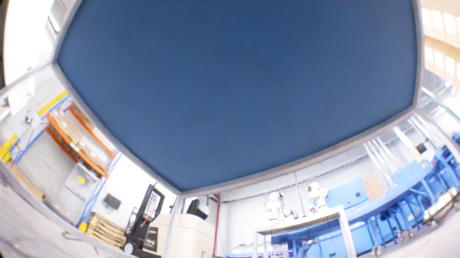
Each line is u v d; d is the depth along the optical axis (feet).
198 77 1.668
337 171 22.052
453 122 8.605
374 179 8.221
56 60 1.287
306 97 1.760
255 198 27.354
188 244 6.263
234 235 23.267
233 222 25.511
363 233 8.830
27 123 2.828
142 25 1.249
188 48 1.455
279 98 1.794
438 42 1.323
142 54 1.467
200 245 6.868
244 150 2.363
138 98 1.841
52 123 6.831
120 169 15.275
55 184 7.143
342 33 1.215
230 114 1.967
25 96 1.324
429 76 11.912
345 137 2.133
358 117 1.878
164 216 7.725
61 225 0.857
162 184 3.007
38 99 6.868
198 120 2.044
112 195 12.671
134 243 6.490
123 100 1.858
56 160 8.049
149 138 2.303
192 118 2.026
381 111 1.767
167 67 1.586
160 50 1.454
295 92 1.730
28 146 5.097
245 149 2.349
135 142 2.388
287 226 5.126
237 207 27.758
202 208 9.157
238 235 22.968
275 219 5.952
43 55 7.047
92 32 1.180
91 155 10.066
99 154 13.291
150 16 1.196
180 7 1.167
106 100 1.852
